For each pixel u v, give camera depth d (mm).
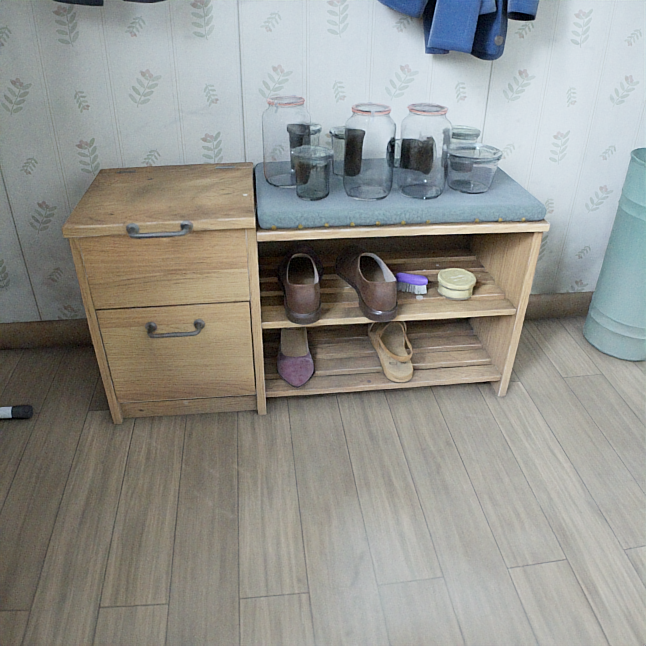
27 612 814
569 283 1501
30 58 1054
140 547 924
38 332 1375
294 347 1288
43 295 1338
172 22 1056
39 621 803
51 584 857
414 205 995
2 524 949
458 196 1037
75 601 835
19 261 1283
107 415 1195
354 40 1115
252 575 886
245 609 837
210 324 1069
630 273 1275
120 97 1120
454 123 1232
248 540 942
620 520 971
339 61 1135
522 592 859
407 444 1136
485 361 1285
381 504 1009
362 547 933
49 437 1134
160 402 1177
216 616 826
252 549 927
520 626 811
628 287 1291
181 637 795
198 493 1025
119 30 1051
